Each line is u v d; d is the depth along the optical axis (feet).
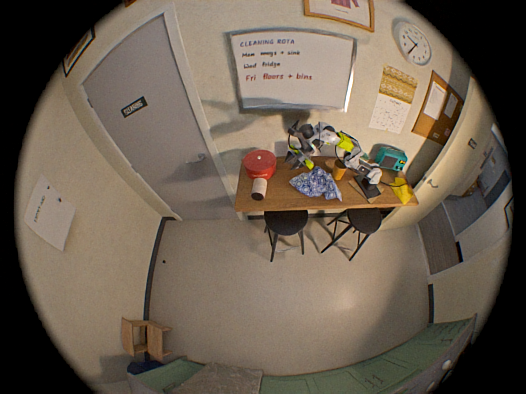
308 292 4.473
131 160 3.202
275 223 3.531
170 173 3.809
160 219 6.030
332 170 3.020
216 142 3.034
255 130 2.804
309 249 5.246
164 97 1.973
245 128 2.761
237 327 4.027
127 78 1.339
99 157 2.665
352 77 1.610
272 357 3.376
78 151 1.785
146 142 2.800
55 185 1.121
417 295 3.434
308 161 2.040
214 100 2.204
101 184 2.891
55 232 1.006
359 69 1.474
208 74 1.759
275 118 2.562
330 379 2.086
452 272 2.191
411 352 1.520
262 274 4.949
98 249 2.655
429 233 4.644
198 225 6.147
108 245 3.095
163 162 3.428
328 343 3.418
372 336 3.175
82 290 1.628
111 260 3.111
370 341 3.085
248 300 4.512
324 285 4.523
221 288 4.772
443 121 1.454
